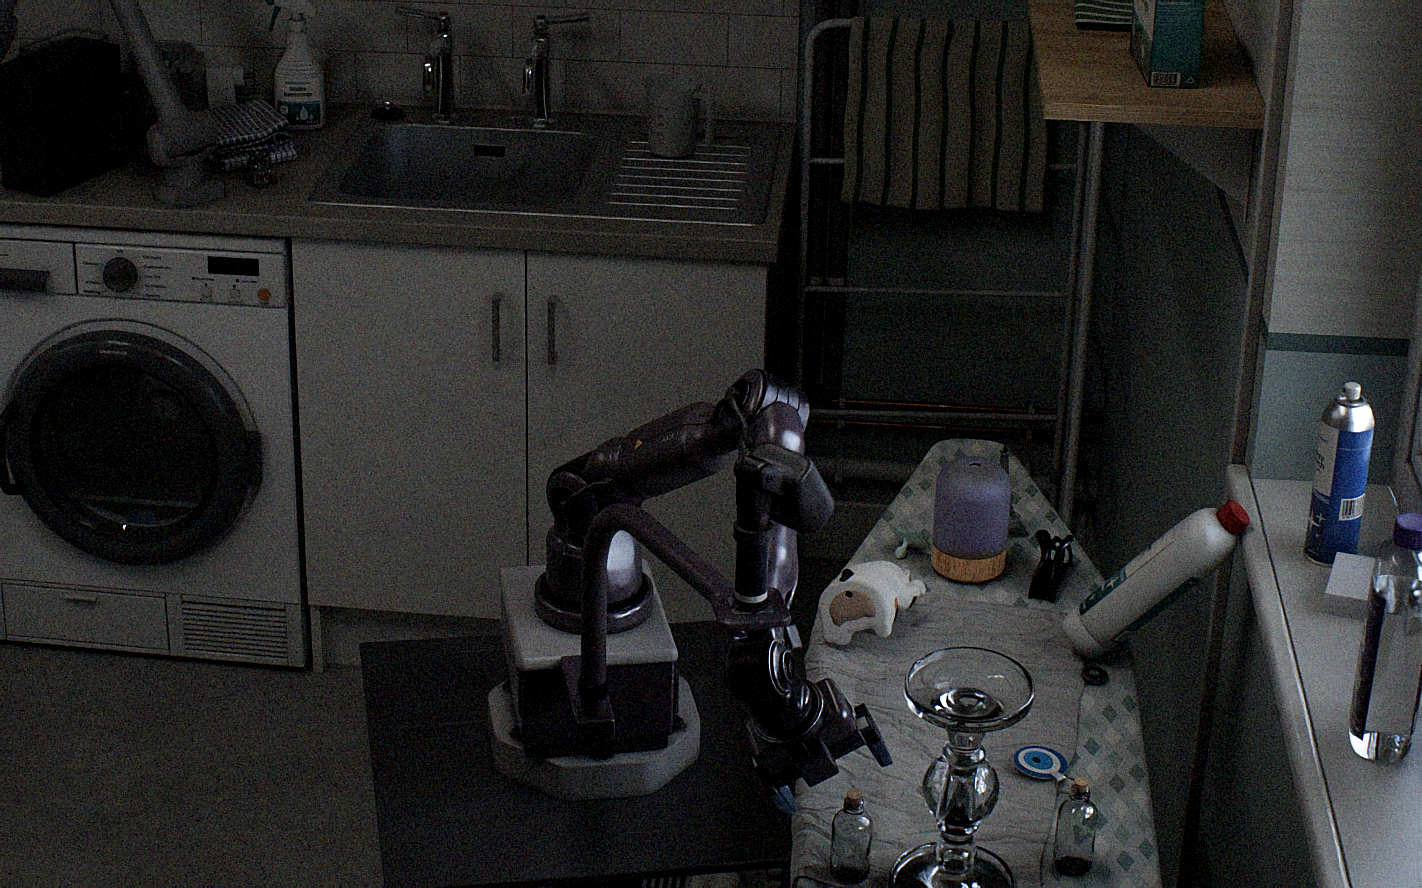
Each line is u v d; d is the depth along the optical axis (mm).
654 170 4270
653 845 2529
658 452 2465
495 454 4170
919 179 4393
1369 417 2489
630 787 2608
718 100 4514
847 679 2685
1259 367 2728
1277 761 2432
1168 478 3525
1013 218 4515
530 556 4228
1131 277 4224
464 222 4025
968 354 4621
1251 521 2642
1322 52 2563
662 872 2490
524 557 4230
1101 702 2634
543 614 2622
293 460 4238
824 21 4329
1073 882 2326
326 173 4238
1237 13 3043
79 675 4383
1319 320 2665
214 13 4607
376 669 2864
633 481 2507
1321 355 2678
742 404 2347
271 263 4105
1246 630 2700
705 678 2842
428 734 2732
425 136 4491
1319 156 2602
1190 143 2875
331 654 4423
